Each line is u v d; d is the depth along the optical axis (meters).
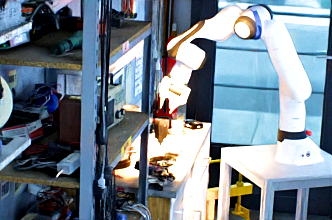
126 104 5.080
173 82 4.346
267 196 3.910
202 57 4.303
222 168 4.327
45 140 3.099
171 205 3.702
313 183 3.975
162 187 3.652
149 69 3.492
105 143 2.648
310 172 4.004
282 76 4.028
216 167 6.134
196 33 4.186
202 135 4.469
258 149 4.316
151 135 4.431
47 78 3.543
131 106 4.655
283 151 4.120
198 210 4.276
